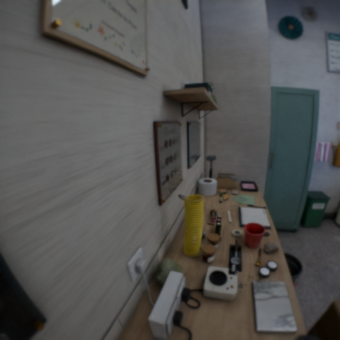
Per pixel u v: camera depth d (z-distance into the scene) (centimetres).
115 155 38.4
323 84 175.2
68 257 25.1
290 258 131.7
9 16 11.6
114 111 36.4
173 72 72.6
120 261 41.1
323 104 183.4
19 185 17.3
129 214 45.5
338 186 204.6
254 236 69.9
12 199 16.3
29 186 18.8
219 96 158.2
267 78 137.9
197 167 144.6
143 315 44.3
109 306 35.1
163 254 71.5
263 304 43.3
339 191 205.7
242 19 125.8
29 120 18.0
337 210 213.6
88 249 30.1
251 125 156.7
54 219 22.9
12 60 13.9
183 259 70.4
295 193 188.7
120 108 38.4
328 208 218.6
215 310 45.3
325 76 170.7
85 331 26.1
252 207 112.5
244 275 58.4
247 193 136.2
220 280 52.5
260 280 54.7
